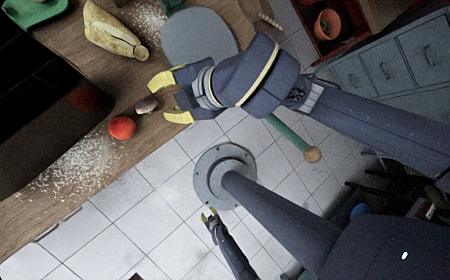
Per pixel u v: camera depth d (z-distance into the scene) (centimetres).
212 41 45.5
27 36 19.7
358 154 186.9
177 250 130.3
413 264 26.8
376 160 195.6
